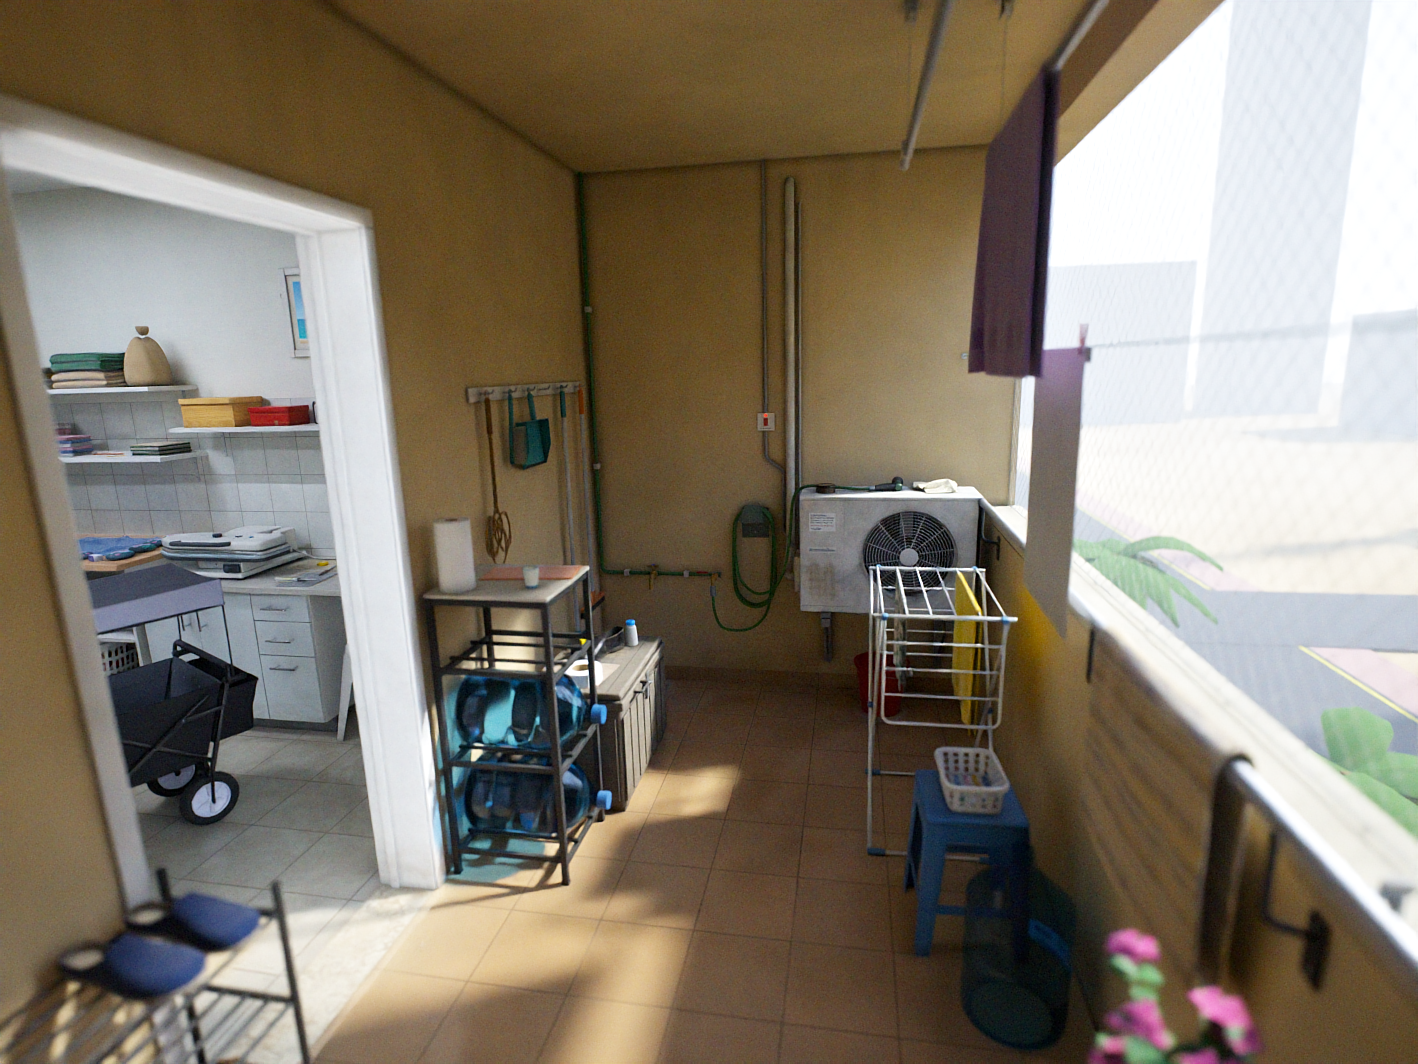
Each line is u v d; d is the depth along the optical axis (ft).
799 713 12.464
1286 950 3.647
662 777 10.615
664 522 13.362
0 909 4.023
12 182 12.303
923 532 11.473
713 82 8.513
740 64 8.021
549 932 7.715
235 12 5.482
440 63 7.774
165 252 12.729
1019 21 7.134
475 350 9.129
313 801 10.210
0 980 4.023
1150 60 6.428
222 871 8.781
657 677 11.169
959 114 9.814
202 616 11.898
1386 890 2.964
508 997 6.915
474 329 9.096
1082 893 6.826
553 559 11.647
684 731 11.948
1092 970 6.503
